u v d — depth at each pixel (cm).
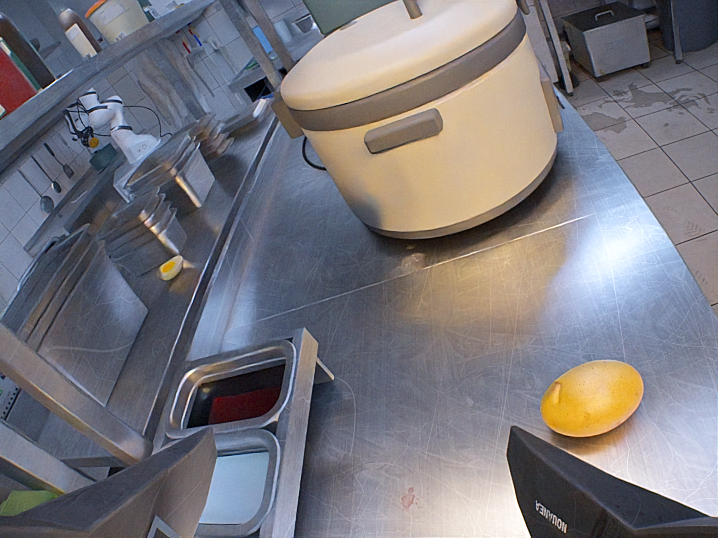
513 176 55.5
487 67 46.9
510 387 42.6
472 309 51.9
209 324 68.6
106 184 316.4
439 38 45.0
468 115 49.4
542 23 271.2
